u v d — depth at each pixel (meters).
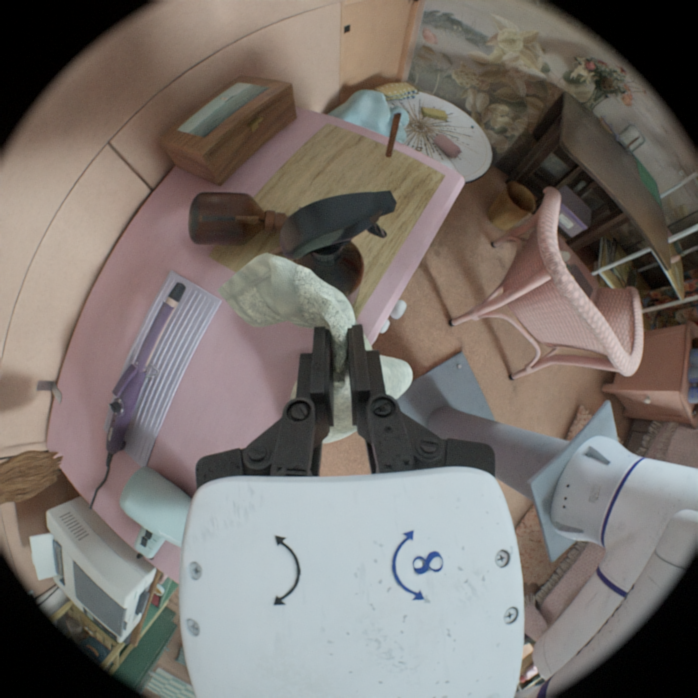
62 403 0.338
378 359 0.120
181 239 0.373
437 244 1.207
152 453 0.343
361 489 0.069
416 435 0.093
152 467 0.341
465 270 1.201
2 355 0.190
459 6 0.395
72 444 0.332
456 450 0.090
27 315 0.233
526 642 0.856
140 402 0.346
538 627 0.736
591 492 0.259
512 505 1.112
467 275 1.199
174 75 0.230
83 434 0.336
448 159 0.736
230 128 0.297
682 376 0.588
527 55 0.487
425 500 0.065
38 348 0.279
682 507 0.096
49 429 0.329
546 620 0.774
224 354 0.361
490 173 1.269
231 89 0.305
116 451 0.308
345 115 0.650
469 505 0.062
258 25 0.248
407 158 0.400
